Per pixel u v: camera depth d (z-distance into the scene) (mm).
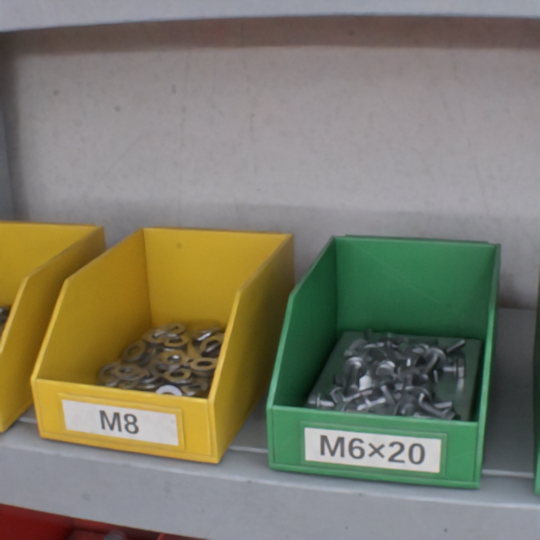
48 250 614
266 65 658
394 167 658
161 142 702
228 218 709
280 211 695
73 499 477
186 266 588
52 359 485
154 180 715
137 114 700
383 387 473
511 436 460
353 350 528
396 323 561
